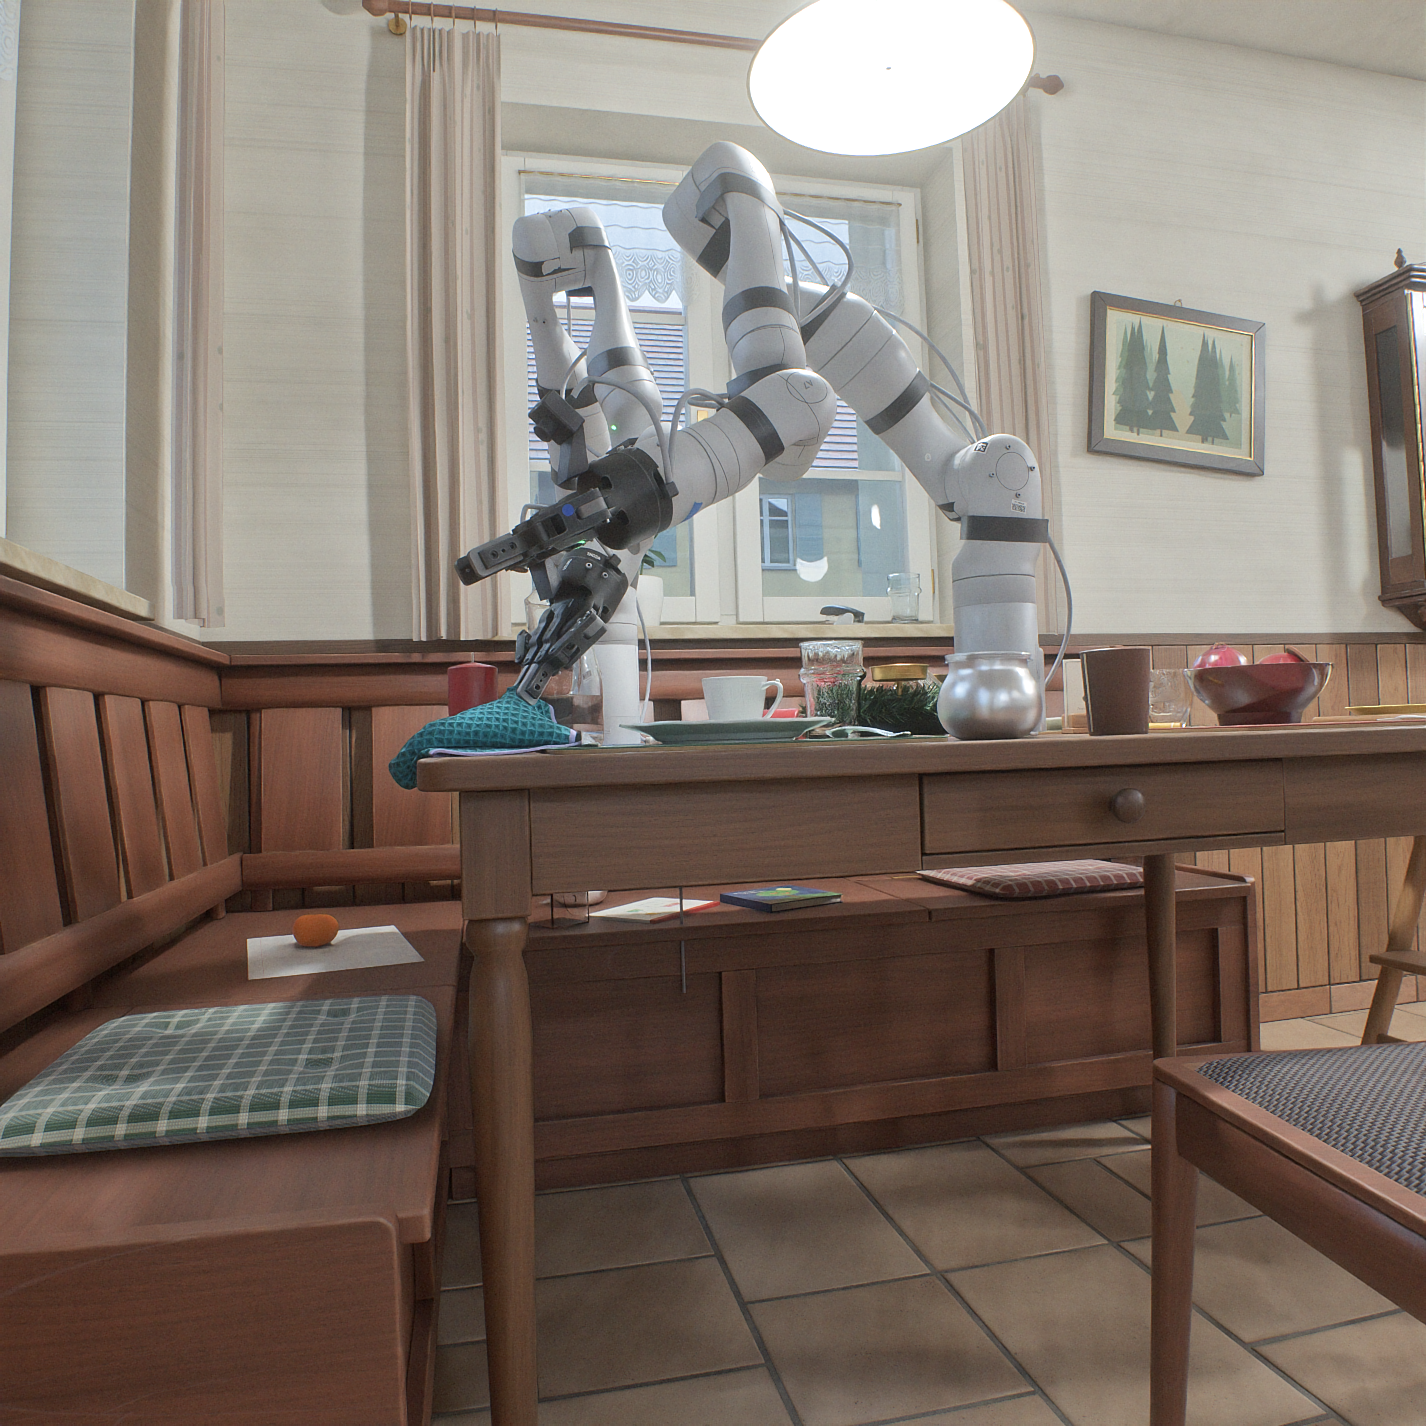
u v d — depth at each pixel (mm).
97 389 1599
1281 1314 1263
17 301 1576
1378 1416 1056
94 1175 740
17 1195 704
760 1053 1782
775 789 926
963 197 2440
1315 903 2577
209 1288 625
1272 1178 740
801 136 1584
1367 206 2710
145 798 1488
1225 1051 1962
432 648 2127
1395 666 2661
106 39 1617
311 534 2089
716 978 1770
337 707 2045
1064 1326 1266
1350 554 2648
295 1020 1041
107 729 1386
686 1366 1215
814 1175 1752
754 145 2413
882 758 905
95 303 1602
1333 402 2656
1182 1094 864
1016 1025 1867
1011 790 972
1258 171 2634
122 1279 615
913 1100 1818
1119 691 1073
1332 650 2617
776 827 924
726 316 985
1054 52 2513
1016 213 2378
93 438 1595
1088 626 2469
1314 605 2617
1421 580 2541
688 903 1914
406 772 957
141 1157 774
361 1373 643
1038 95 2498
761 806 922
